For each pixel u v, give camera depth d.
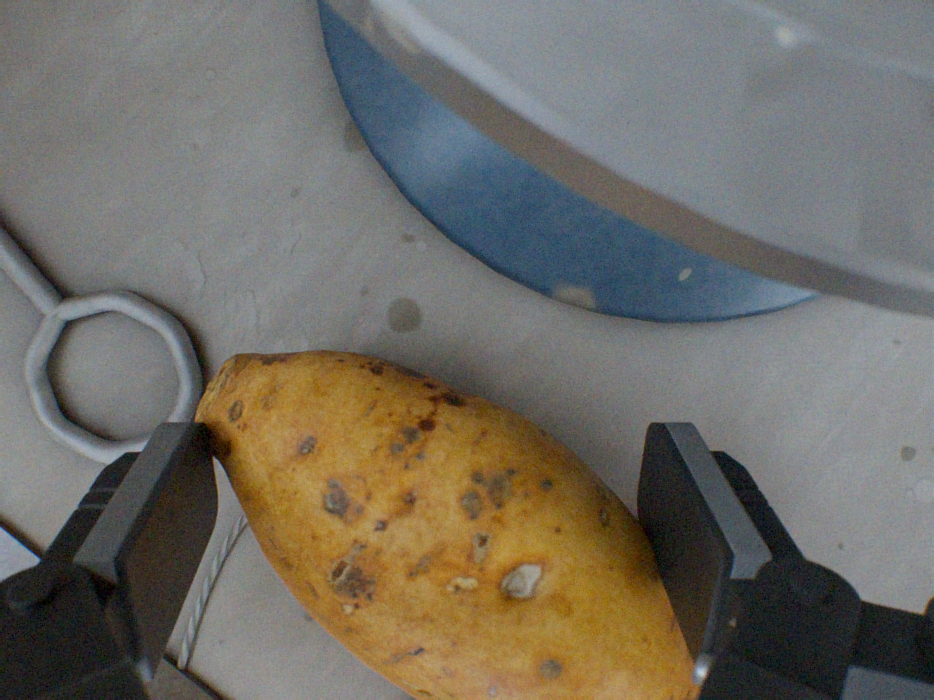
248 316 0.164
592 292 0.159
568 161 0.056
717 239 0.057
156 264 0.163
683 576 0.115
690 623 0.111
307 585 0.123
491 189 0.154
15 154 0.163
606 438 0.167
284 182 0.166
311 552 0.119
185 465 0.119
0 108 0.163
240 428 0.126
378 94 0.157
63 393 0.160
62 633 0.083
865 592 0.168
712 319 0.162
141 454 0.117
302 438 0.121
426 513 0.116
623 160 0.053
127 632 0.100
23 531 0.158
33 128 0.164
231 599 0.159
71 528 0.107
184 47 0.167
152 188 0.164
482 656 0.113
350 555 0.116
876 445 0.170
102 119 0.165
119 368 0.161
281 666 0.159
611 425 0.167
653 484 0.130
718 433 0.168
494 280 0.168
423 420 0.122
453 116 0.153
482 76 0.053
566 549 0.115
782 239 0.053
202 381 0.162
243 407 0.127
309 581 0.122
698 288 0.158
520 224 0.155
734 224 0.053
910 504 0.170
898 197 0.053
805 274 0.058
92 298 0.157
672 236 0.061
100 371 0.161
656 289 0.158
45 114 0.164
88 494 0.114
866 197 0.053
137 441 0.156
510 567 0.115
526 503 0.117
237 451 0.126
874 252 0.053
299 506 0.119
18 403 0.159
